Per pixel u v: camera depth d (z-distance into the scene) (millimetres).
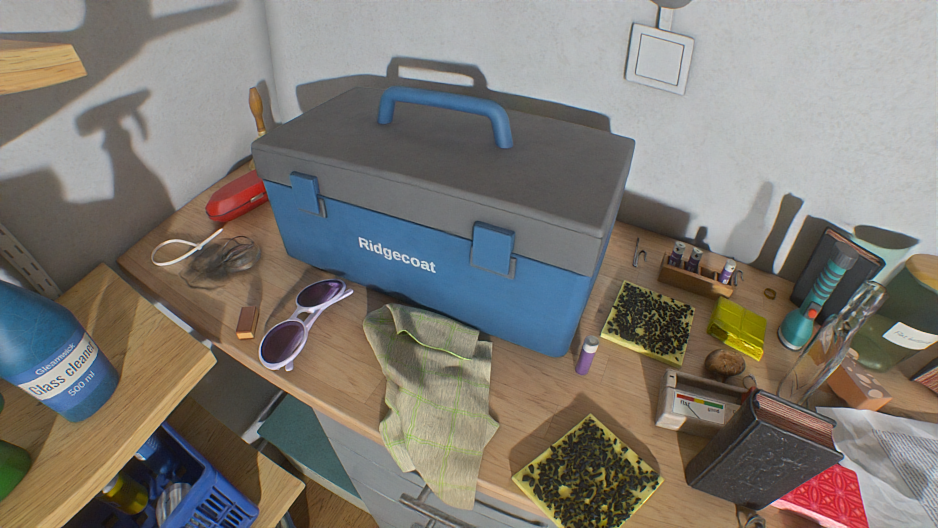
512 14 523
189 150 661
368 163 407
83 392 327
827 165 425
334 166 419
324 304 474
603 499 327
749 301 514
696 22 416
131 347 419
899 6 311
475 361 441
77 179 472
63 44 203
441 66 623
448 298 467
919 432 341
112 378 366
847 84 363
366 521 1071
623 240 609
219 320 486
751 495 294
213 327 477
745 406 268
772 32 374
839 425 354
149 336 434
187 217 656
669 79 471
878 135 374
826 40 350
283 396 1150
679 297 522
